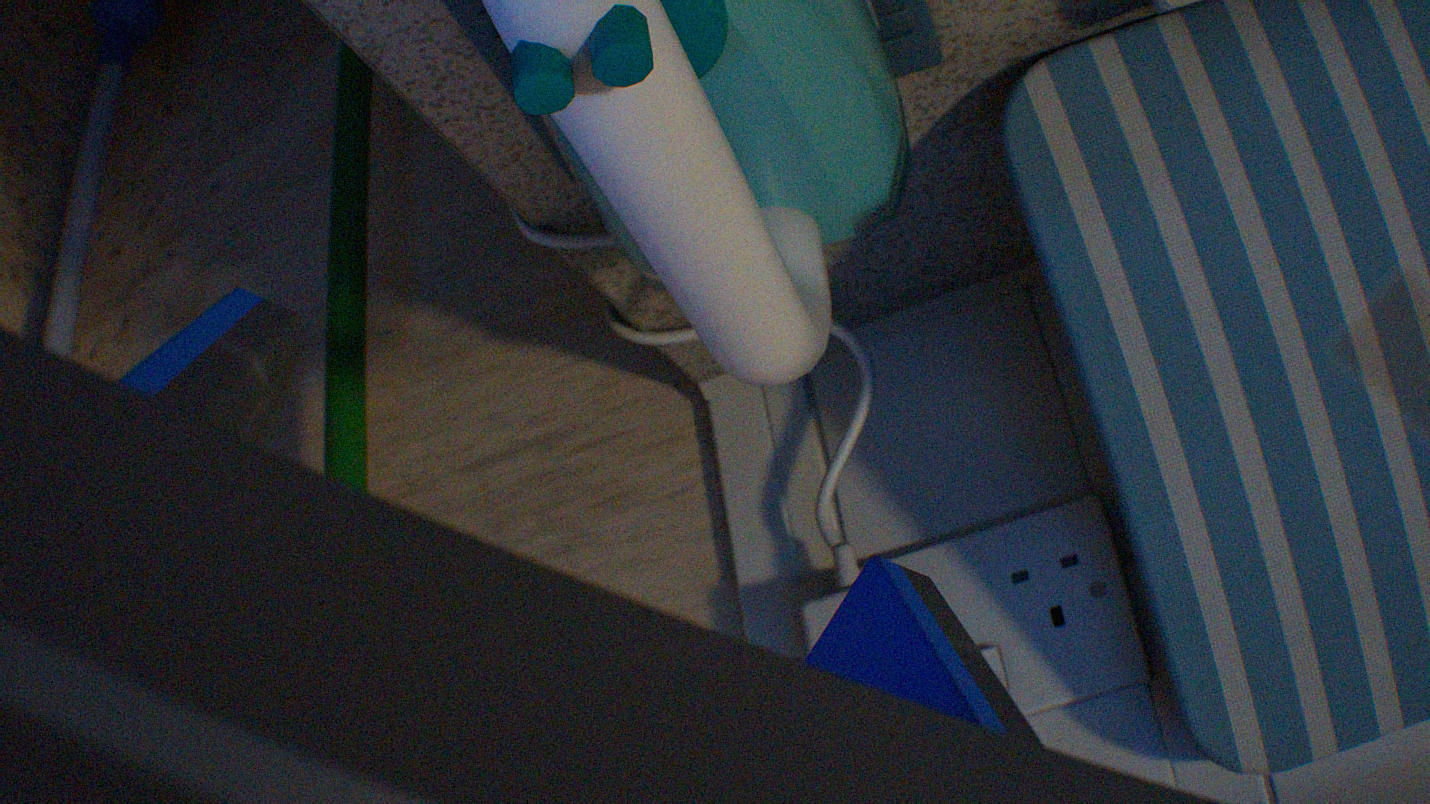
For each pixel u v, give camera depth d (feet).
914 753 0.215
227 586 0.166
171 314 2.890
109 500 0.169
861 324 1.969
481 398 2.316
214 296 2.837
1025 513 1.742
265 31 3.292
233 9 3.448
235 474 0.193
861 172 1.242
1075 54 1.424
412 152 2.732
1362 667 1.321
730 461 1.991
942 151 1.624
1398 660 1.307
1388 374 1.316
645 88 0.788
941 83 1.508
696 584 1.953
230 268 2.855
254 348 0.348
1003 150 1.459
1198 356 1.385
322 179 2.841
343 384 2.132
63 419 0.180
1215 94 1.375
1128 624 1.575
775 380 1.097
